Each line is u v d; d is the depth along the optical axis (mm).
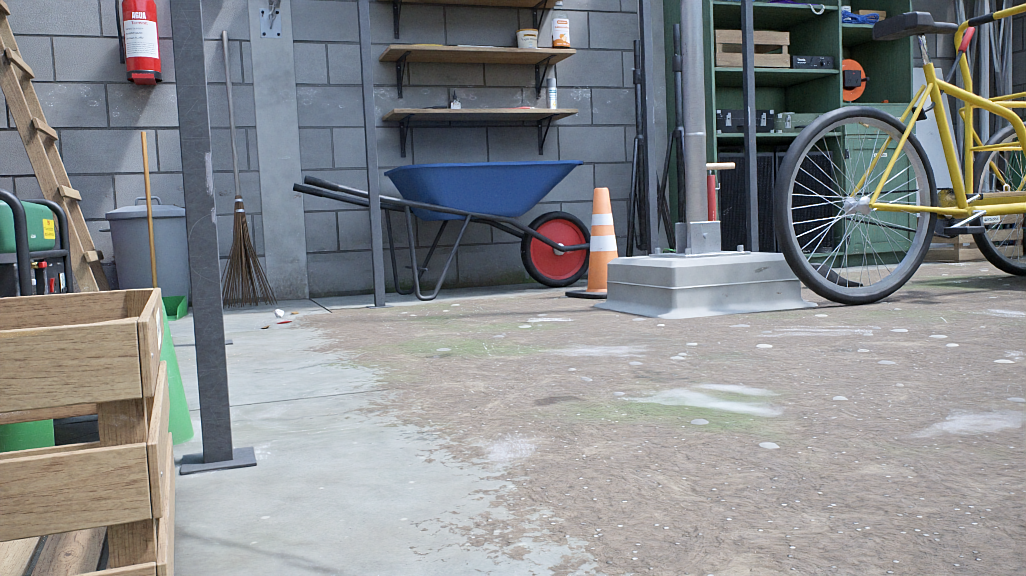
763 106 5084
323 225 4286
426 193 3806
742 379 1656
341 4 4254
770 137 4625
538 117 4500
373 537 891
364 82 3502
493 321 2867
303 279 4263
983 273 3917
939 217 3041
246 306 3968
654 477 1054
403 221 4417
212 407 1196
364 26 3490
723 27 4965
